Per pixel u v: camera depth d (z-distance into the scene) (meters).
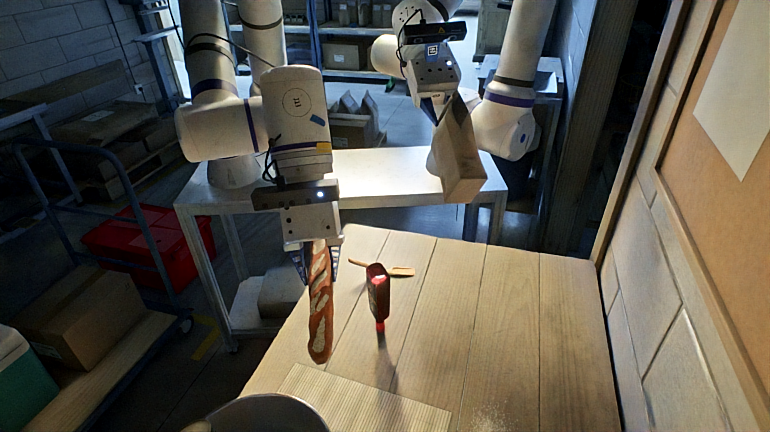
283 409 0.687
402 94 4.802
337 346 0.920
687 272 0.622
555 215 2.250
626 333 0.843
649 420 0.685
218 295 1.743
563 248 2.348
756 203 0.466
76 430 1.495
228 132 0.735
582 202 2.283
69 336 1.569
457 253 1.165
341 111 3.490
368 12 4.937
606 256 1.064
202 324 2.094
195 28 0.825
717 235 0.537
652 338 0.714
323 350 0.629
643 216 0.844
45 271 2.456
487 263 1.128
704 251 0.564
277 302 1.859
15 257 2.570
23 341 1.447
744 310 0.459
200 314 2.149
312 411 0.647
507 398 0.809
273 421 0.709
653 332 0.714
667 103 0.803
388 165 1.658
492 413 0.786
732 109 0.544
